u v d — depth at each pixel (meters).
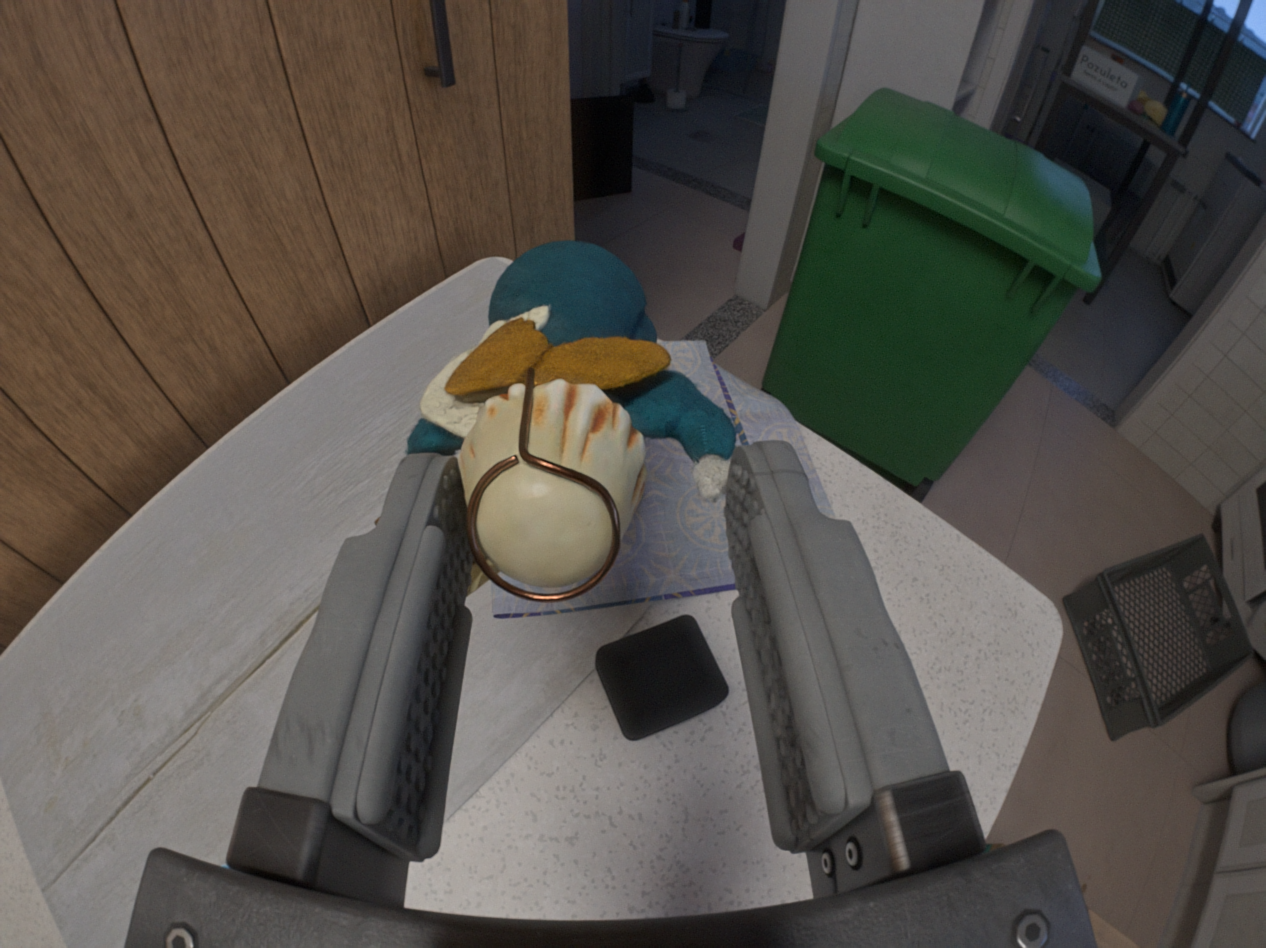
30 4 0.110
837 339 0.976
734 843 0.236
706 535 0.330
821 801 0.053
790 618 0.071
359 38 0.295
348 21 0.279
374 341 0.435
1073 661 0.984
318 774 0.053
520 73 0.424
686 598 0.314
